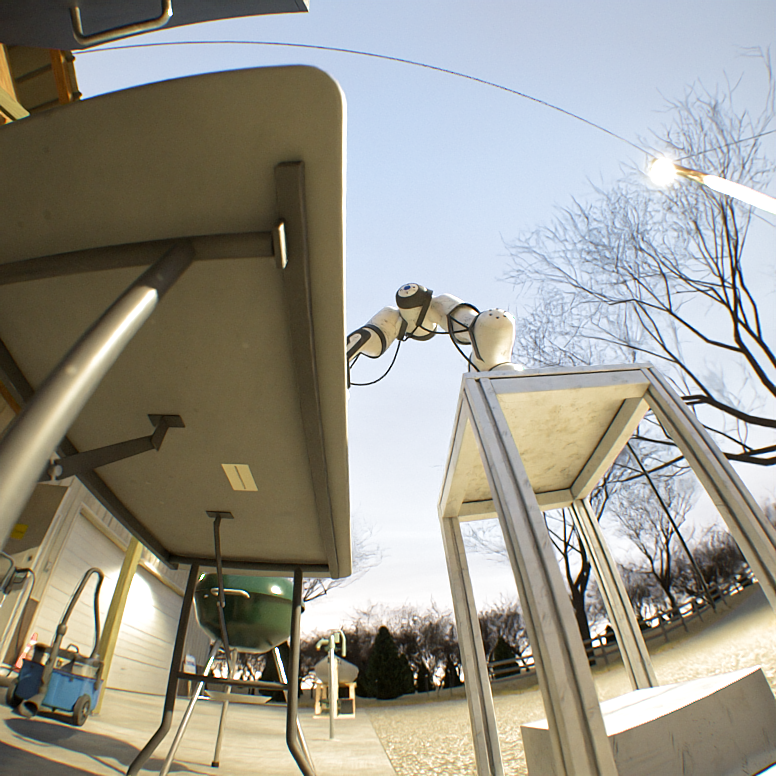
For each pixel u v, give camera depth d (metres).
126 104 0.239
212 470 0.614
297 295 0.361
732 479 0.369
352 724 3.065
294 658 0.722
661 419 0.505
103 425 0.525
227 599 1.108
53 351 0.416
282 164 0.281
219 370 0.459
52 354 0.420
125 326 0.196
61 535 3.747
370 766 1.085
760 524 0.312
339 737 2.027
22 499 0.111
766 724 0.187
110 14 0.264
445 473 0.736
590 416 0.637
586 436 0.680
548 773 0.311
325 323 0.420
